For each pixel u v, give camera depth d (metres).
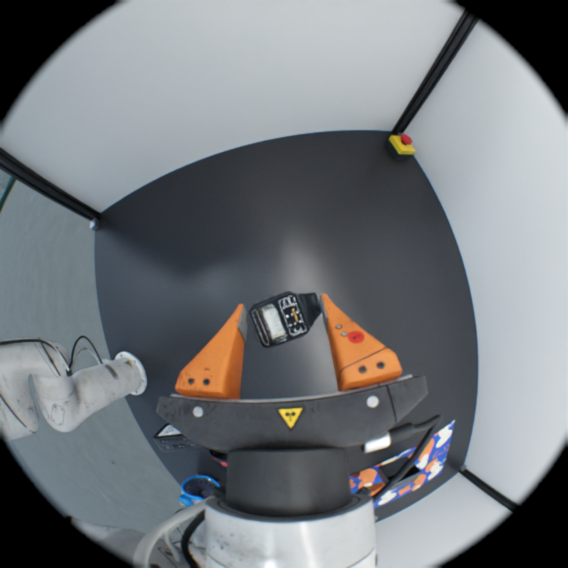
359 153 0.496
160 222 0.447
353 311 0.437
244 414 0.079
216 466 0.367
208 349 0.120
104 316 0.407
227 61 0.203
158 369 0.401
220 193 0.461
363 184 0.481
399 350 0.429
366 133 0.511
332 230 0.459
